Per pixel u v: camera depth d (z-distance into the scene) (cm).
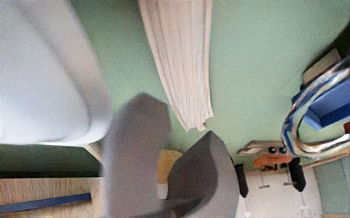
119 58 7.5
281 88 10.8
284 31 7.1
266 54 8.1
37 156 16.6
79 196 19.8
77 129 6.0
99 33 6.4
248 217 42.7
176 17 5.6
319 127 12.7
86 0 5.4
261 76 9.5
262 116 14.2
